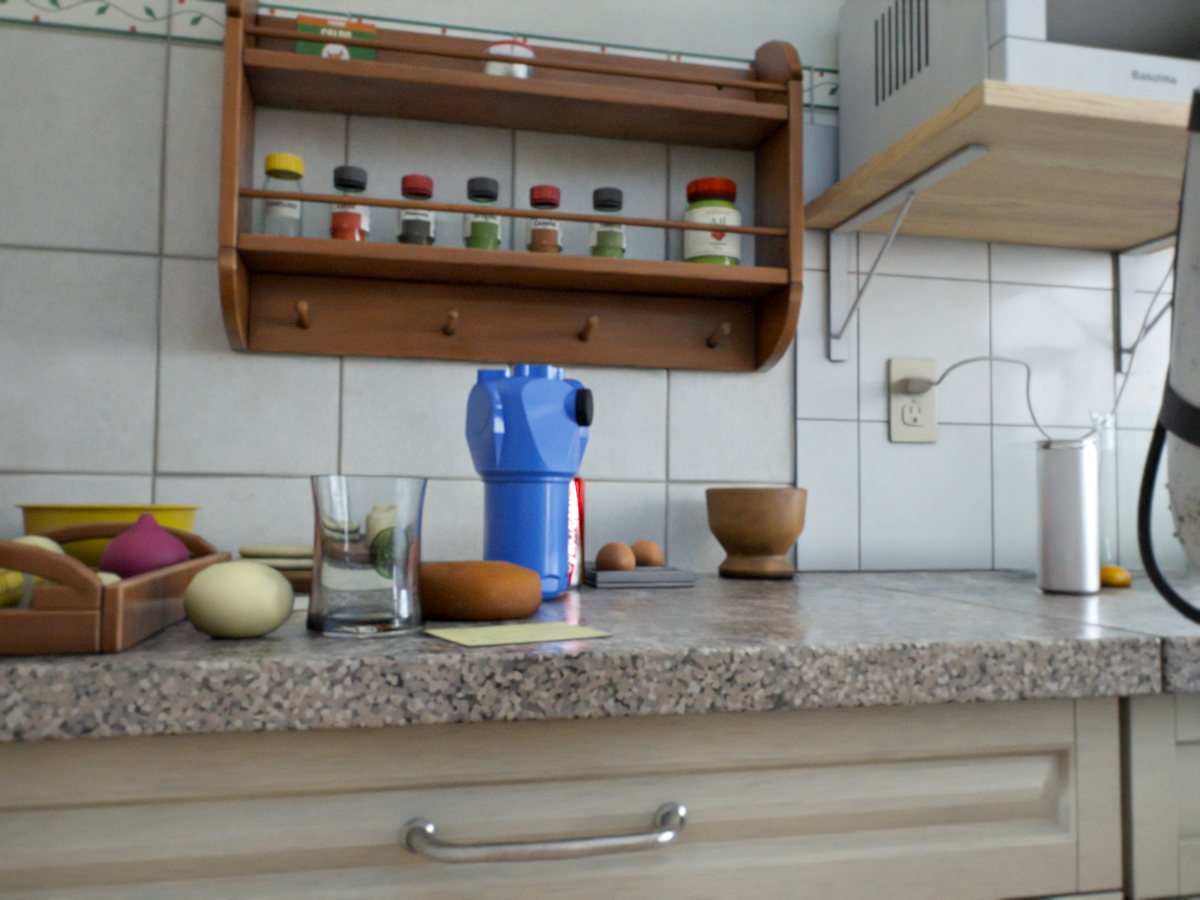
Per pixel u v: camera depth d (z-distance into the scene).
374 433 1.159
